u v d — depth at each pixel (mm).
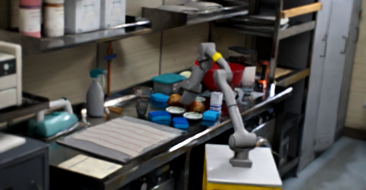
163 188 2812
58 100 2769
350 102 5765
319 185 4660
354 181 4779
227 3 3942
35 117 2787
